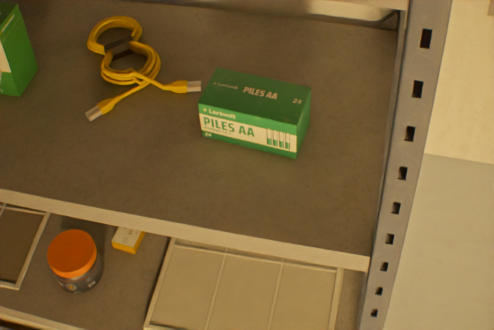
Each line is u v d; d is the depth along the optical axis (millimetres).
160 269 1118
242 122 793
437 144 1128
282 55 932
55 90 910
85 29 998
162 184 791
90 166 815
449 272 1386
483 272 1357
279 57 930
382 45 938
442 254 1346
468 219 1247
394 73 976
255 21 986
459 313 1492
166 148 828
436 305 1490
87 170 811
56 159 825
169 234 774
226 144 827
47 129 861
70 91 907
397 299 1508
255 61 926
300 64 918
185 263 1112
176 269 1105
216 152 819
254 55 935
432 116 1085
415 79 519
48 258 1061
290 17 1013
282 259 1107
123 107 880
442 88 1037
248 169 799
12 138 854
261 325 1031
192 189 784
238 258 1114
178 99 884
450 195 1211
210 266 1106
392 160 592
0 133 862
